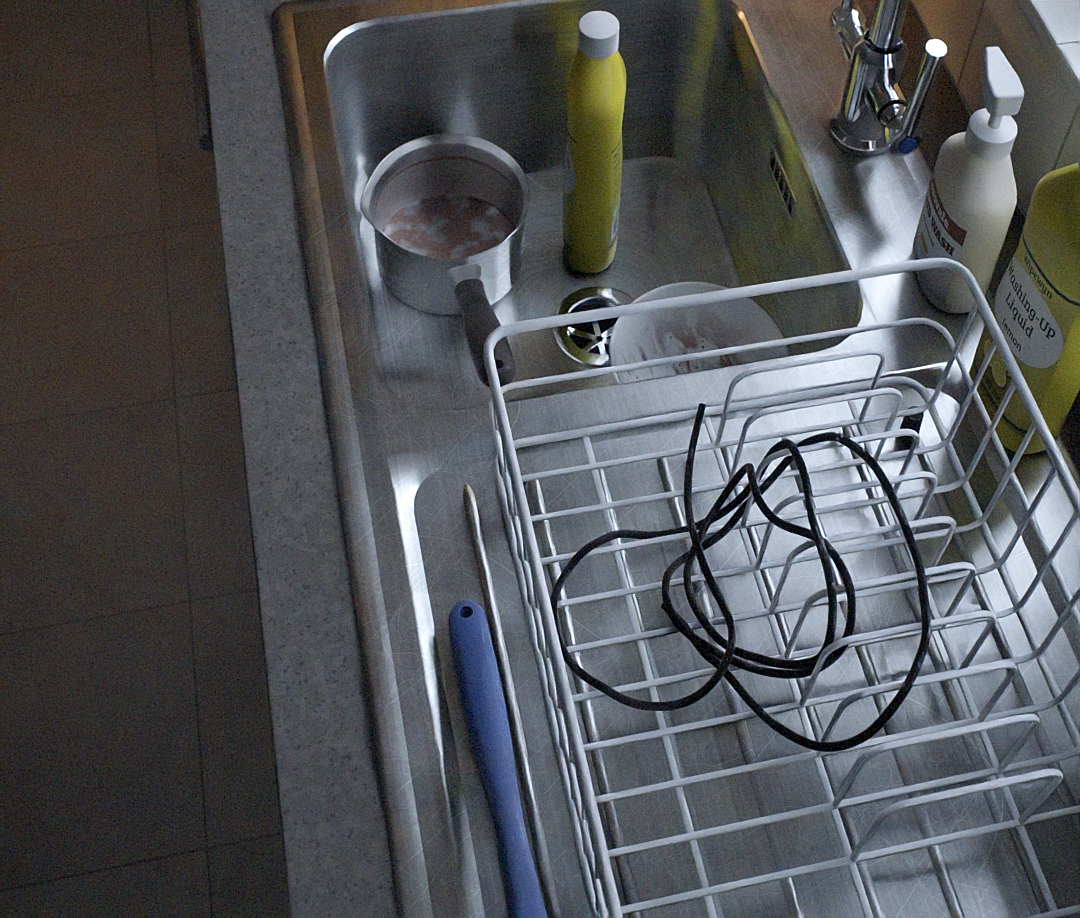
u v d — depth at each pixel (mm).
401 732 854
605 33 1138
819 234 1123
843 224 1103
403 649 885
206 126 1457
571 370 1239
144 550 1998
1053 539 947
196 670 1897
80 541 2002
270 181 1111
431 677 876
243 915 1718
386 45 1238
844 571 807
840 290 1095
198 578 1976
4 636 1915
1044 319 900
